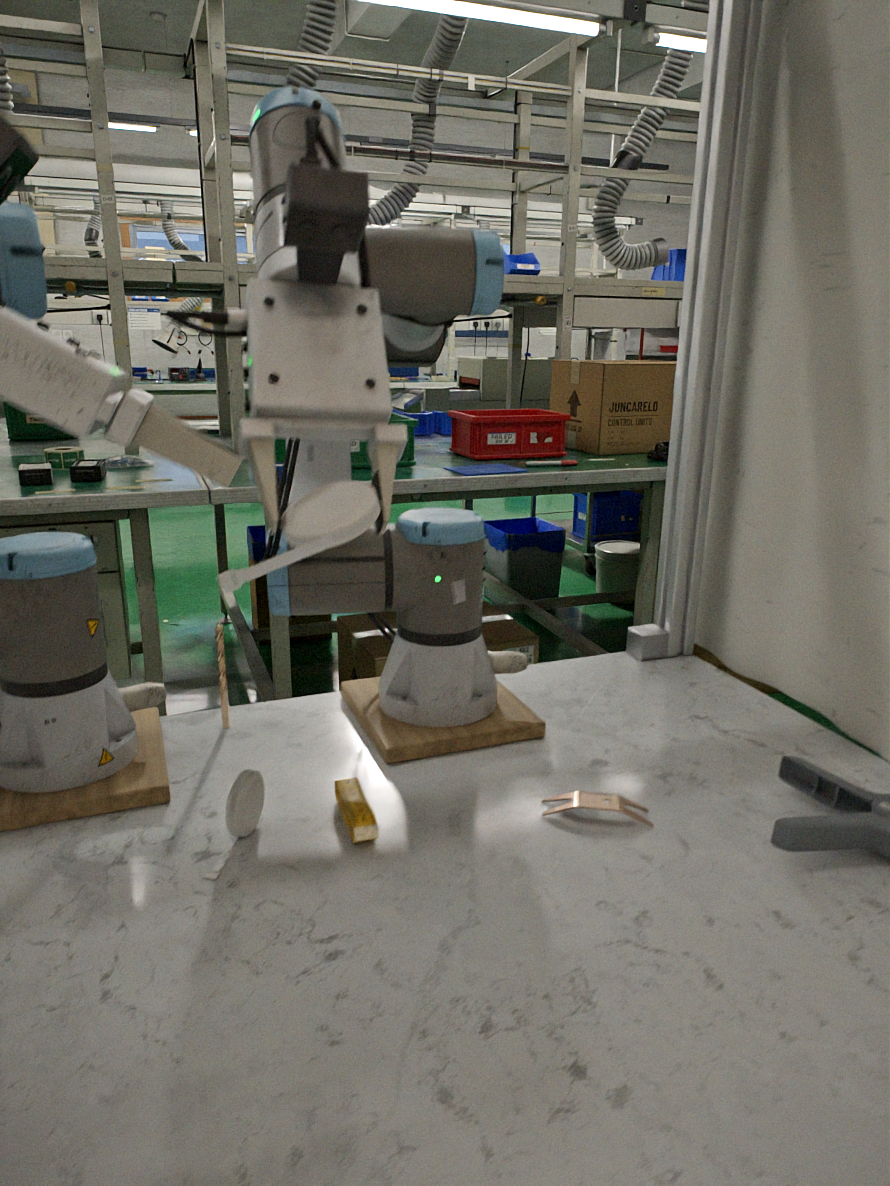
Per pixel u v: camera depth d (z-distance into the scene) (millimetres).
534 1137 437
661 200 3095
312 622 3197
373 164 8324
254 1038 495
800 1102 459
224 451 413
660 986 539
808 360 900
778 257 915
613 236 2840
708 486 1035
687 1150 431
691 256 971
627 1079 471
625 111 3272
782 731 891
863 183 816
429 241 618
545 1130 441
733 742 866
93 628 734
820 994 534
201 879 638
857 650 865
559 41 6919
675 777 795
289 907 608
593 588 3933
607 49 7096
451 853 674
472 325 6280
